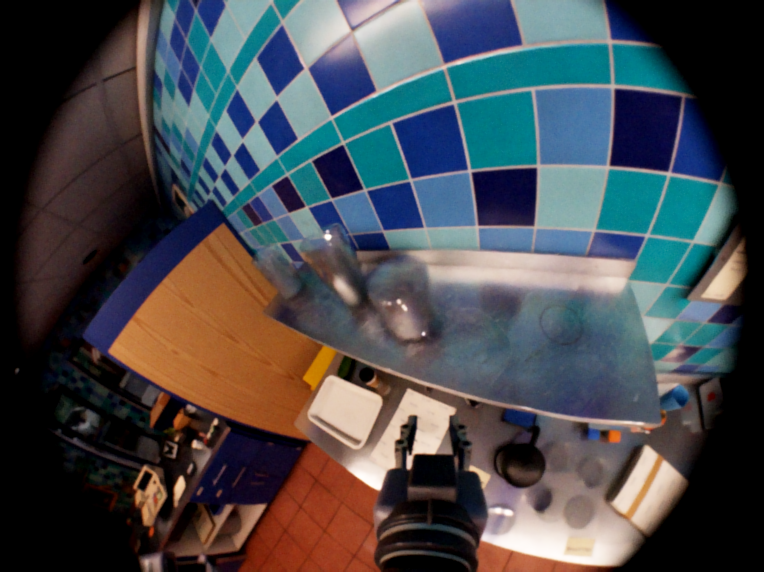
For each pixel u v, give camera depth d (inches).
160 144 24.04
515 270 13.26
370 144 12.08
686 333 5.63
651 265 6.45
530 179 8.87
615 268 8.24
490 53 5.11
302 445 51.69
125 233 53.94
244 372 38.69
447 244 15.74
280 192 20.30
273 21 6.05
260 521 35.35
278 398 46.25
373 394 27.06
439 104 8.31
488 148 8.94
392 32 5.88
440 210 13.72
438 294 14.87
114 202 30.57
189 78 10.61
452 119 8.67
